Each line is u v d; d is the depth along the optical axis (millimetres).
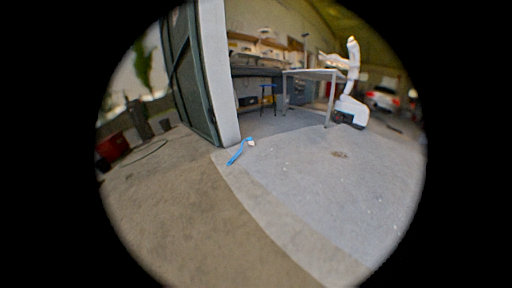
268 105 2585
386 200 358
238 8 926
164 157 930
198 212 459
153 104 7401
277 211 466
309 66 3326
